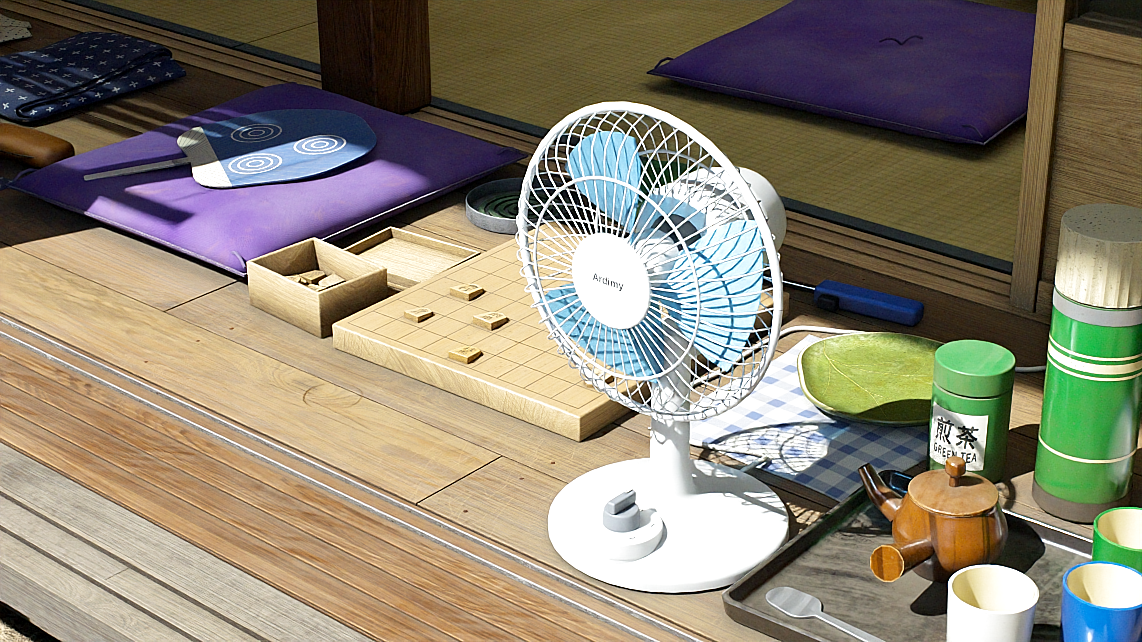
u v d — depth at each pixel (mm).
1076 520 1715
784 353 2025
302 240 2233
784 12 2979
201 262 2252
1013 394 1942
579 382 1911
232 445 1859
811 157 2549
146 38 3046
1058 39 1984
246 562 1671
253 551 1692
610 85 2819
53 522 1730
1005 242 2290
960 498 1602
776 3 3196
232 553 1684
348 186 2338
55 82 2757
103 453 1845
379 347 1998
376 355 2005
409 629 1584
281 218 2240
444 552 1687
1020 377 1976
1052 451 1707
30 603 1663
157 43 3026
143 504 1759
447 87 2816
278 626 1590
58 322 2109
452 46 2994
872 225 2339
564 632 1579
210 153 2423
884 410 1891
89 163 2415
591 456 1836
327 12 2667
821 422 1890
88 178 2372
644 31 3058
